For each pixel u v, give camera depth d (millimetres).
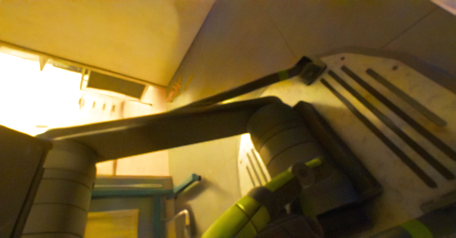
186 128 409
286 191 126
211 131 439
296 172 136
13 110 3349
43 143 309
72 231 270
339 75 411
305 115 413
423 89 302
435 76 295
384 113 336
